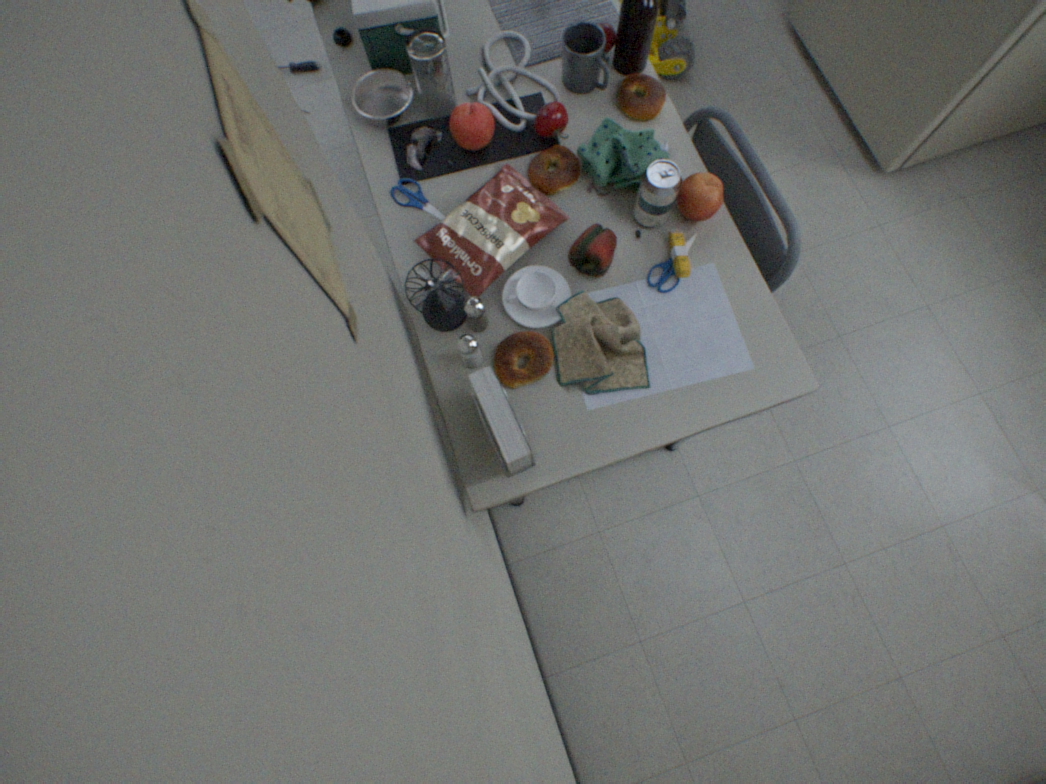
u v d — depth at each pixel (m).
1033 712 1.484
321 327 0.411
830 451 1.682
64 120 0.177
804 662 1.527
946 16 1.520
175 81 0.286
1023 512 1.624
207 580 0.169
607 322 0.974
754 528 1.625
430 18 1.069
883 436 1.692
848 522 1.625
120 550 0.138
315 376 0.353
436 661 0.411
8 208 0.140
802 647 1.537
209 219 0.268
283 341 0.315
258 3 2.206
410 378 0.843
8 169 0.144
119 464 0.148
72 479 0.130
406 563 0.423
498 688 0.660
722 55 2.094
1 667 0.100
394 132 1.131
